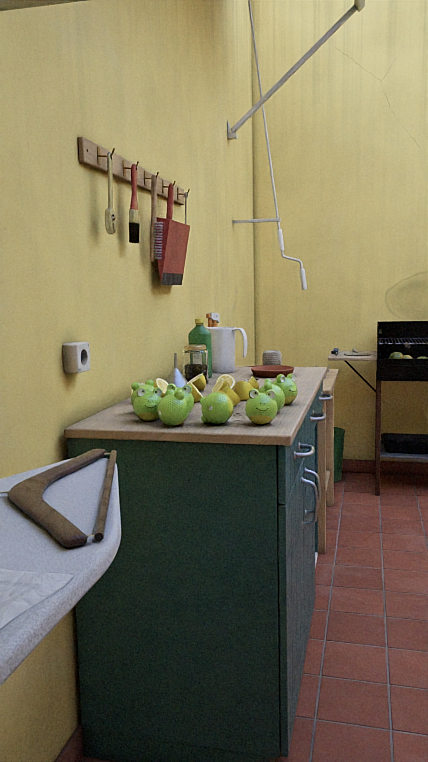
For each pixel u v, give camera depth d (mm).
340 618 2292
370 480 3892
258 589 1470
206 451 1451
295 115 3851
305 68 3800
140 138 2033
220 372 2419
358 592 2483
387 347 3857
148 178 2025
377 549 2884
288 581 1489
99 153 1685
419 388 3910
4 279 1287
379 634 2185
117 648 1578
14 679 1347
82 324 1636
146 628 1552
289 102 3848
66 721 1584
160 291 2241
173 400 1480
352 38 3719
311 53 3106
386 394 3961
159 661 1556
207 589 1500
